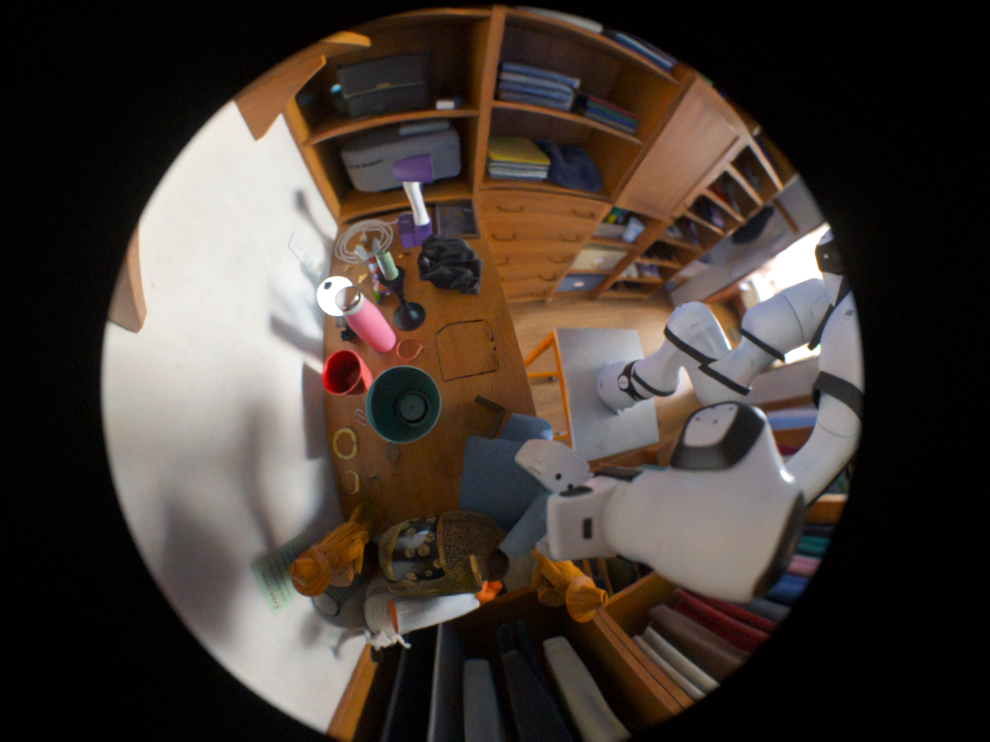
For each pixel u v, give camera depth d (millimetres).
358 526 338
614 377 567
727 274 1153
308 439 398
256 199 215
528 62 272
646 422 626
